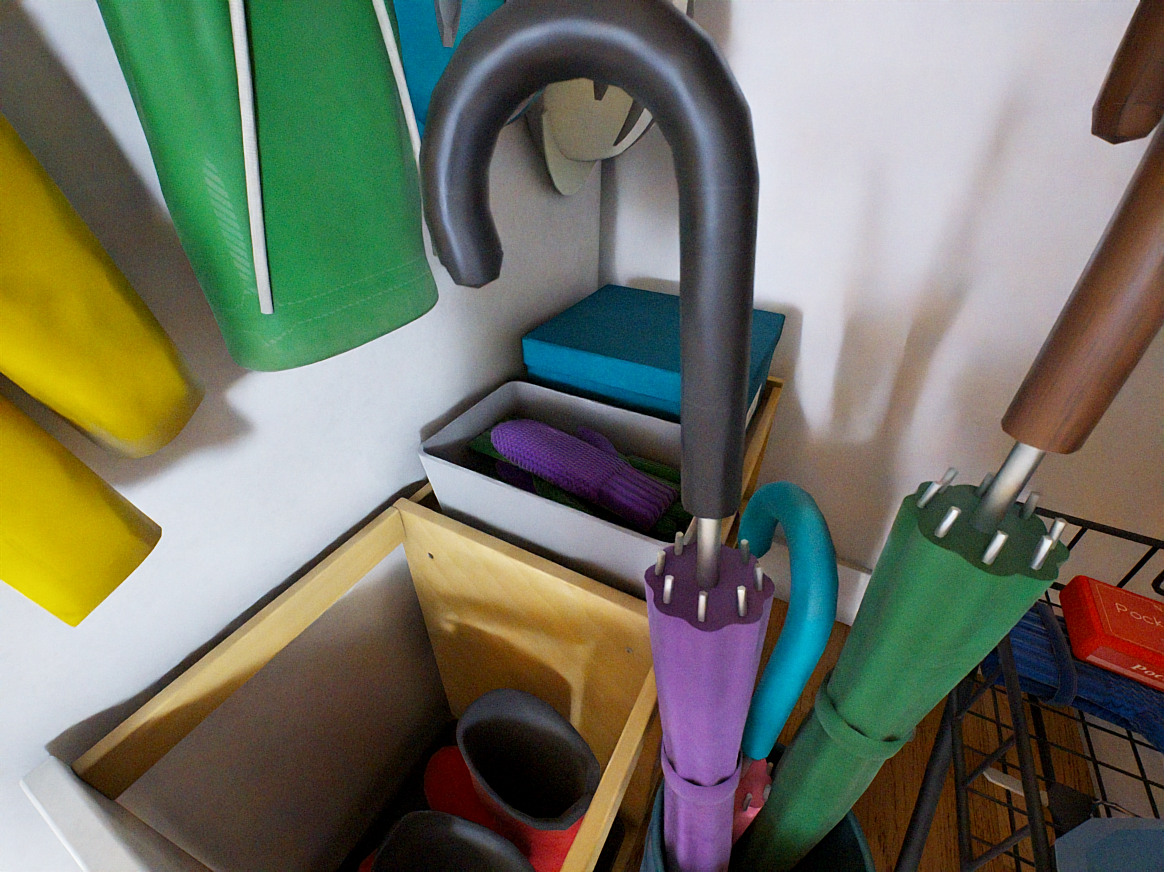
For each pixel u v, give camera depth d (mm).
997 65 479
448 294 488
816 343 701
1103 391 135
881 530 798
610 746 512
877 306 641
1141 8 149
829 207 611
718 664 192
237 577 367
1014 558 164
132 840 253
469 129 140
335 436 414
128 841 244
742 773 315
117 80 233
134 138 245
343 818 567
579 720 515
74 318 178
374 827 572
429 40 311
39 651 267
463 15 300
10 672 257
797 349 718
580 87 470
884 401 696
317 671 468
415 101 349
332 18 228
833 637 885
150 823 352
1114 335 127
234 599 369
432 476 461
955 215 556
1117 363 130
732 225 130
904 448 715
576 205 659
